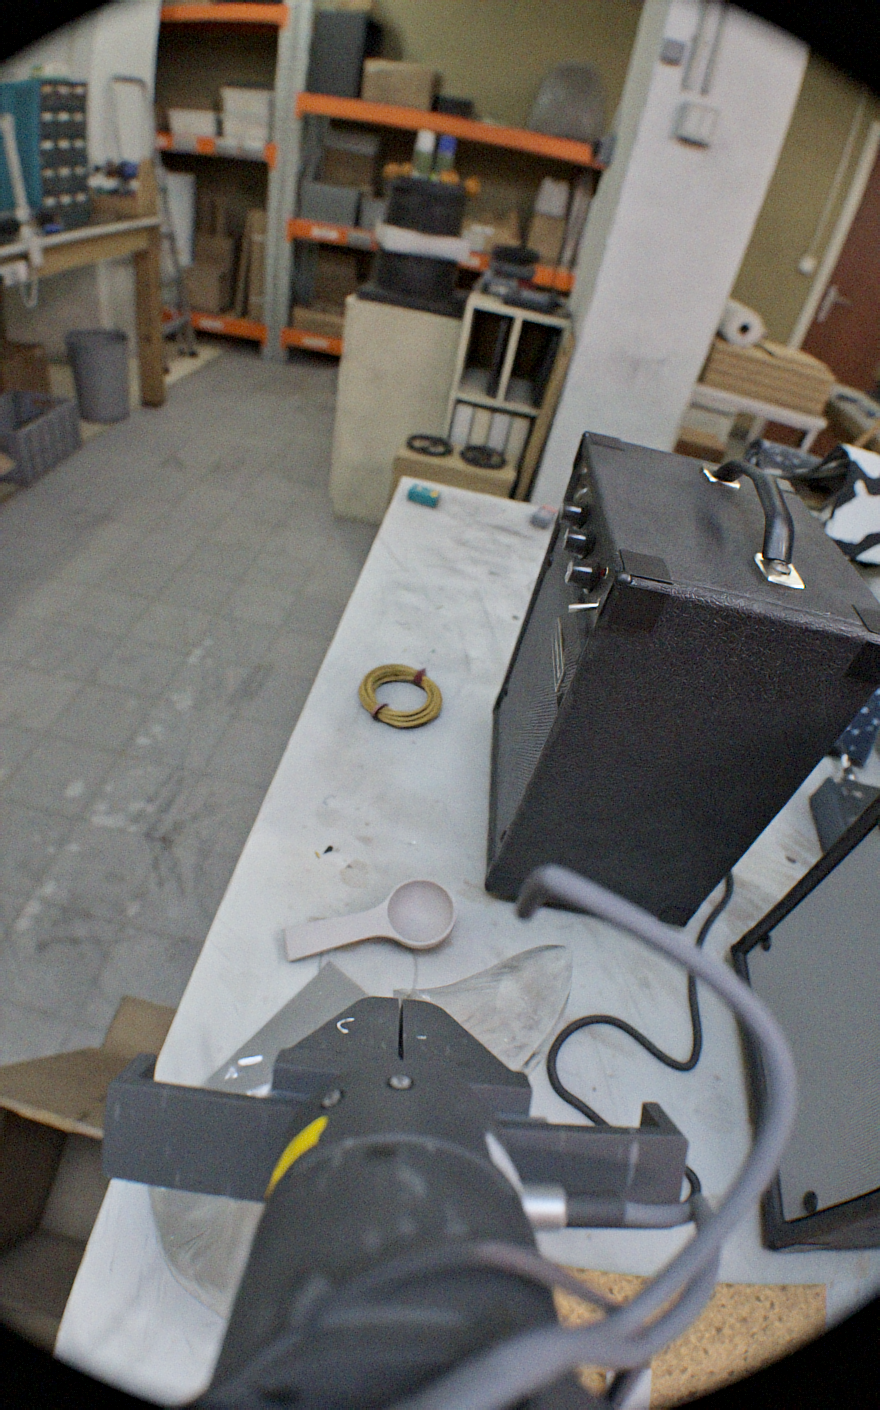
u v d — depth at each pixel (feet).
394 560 2.701
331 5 10.144
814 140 10.393
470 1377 0.182
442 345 6.878
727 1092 1.314
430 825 1.724
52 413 7.818
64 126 6.765
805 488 2.271
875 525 1.900
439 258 6.523
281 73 9.582
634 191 4.845
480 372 7.450
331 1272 0.276
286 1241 0.316
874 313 12.152
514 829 1.395
